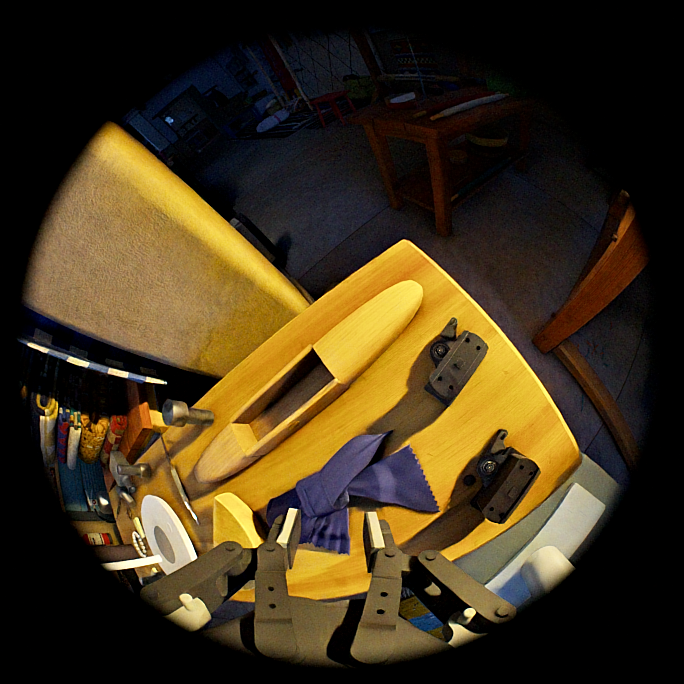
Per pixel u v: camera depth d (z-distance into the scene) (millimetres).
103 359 325
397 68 1278
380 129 559
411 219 919
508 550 247
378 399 195
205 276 335
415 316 205
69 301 178
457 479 150
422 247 856
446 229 787
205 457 208
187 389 742
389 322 181
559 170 675
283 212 1283
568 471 110
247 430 221
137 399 433
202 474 205
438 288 205
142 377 382
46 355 245
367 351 181
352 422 197
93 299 213
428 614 389
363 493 167
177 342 384
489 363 168
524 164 712
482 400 162
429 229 870
